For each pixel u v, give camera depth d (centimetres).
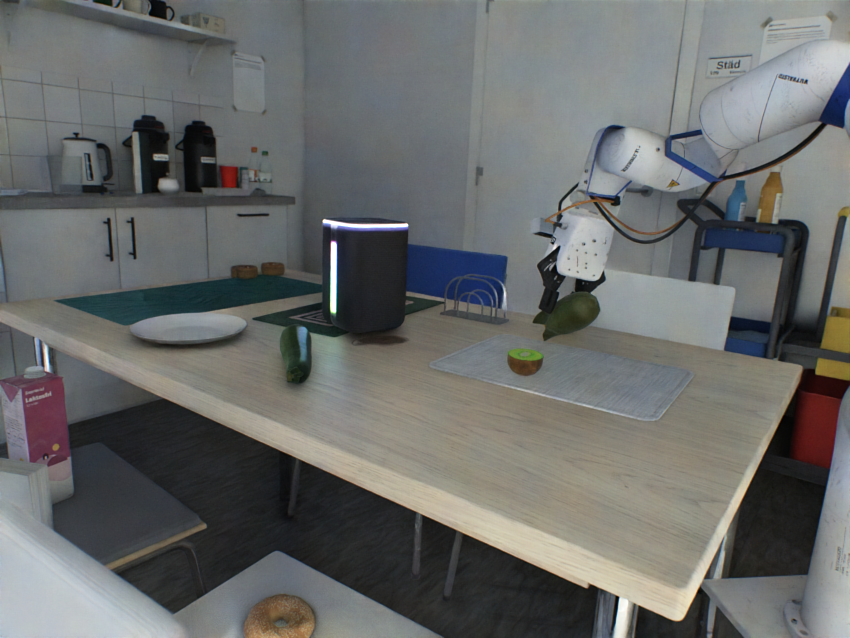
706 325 145.8
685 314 148.9
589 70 264.3
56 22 259.3
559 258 99.1
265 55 344.8
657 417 81.1
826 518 65.7
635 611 56.9
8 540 37.8
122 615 31.4
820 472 194.8
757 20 225.5
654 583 48.2
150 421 251.9
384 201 346.8
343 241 110.2
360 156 352.3
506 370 98.1
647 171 88.9
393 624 80.8
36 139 260.3
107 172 267.0
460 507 59.0
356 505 195.4
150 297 140.4
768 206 196.7
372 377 92.6
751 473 70.1
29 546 36.7
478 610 150.5
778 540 186.4
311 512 190.3
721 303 143.7
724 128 74.7
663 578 48.3
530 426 76.9
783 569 172.2
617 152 88.4
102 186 258.7
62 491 106.1
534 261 294.7
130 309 128.1
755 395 92.2
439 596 154.9
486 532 57.6
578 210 277.4
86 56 270.9
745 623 69.8
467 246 316.5
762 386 96.6
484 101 297.2
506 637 142.0
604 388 91.6
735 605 72.7
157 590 152.5
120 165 290.4
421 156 326.4
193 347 103.8
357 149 352.8
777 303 194.7
